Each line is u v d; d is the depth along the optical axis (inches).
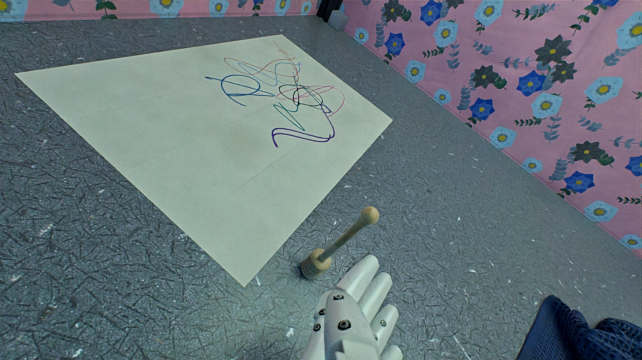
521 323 12.59
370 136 17.48
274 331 7.99
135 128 10.34
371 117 19.21
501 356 10.91
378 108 20.66
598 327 13.34
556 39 20.77
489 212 17.86
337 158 14.53
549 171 25.04
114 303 6.84
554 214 22.24
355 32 28.70
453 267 13.03
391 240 12.40
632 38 18.71
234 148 11.84
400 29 26.26
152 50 13.67
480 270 13.74
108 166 8.98
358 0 27.08
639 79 19.41
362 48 28.16
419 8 24.63
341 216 12.02
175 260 8.06
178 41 15.10
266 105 14.81
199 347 7.01
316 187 12.48
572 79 21.32
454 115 27.19
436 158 19.52
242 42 18.11
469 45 23.90
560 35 20.55
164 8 15.60
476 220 16.56
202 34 16.63
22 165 7.91
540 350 11.86
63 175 8.21
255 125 13.39
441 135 22.56
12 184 7.50
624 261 22.31
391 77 26.33
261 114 14.13
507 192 21.03
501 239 16.41
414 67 27.17
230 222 9.57
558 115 22.82
